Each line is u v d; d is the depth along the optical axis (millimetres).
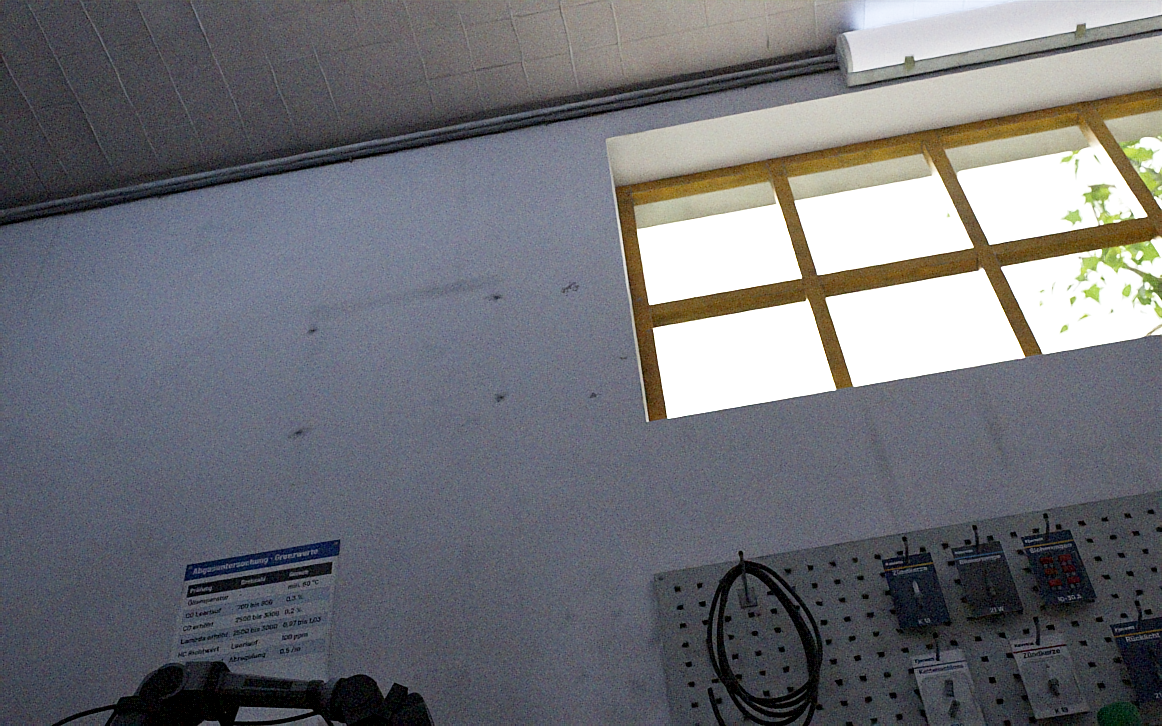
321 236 3162
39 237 3374
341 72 3290
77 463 2716
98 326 3051
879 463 2350
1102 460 2270
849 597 2137
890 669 2028
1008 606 2042
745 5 3245
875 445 2382
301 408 2722
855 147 3311
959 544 2176
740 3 3241
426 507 2460
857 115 3267
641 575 2259
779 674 2055
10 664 2354
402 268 3013
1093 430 2321
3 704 2291
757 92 3295
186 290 3095
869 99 3238
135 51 3210
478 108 3391
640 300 3020
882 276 2949
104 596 2435
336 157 3378
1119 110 3267
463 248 3029
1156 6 3151
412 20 3207
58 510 2624
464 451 2550
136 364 2923
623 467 2448
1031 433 2340
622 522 2352
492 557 2344
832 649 2071
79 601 2436
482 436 2571
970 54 3194
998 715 1942
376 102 3357
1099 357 2445
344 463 2582
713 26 3278
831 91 3241
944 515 2242
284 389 2775
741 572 2119
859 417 2439
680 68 3354
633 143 3275
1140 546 2113
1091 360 2443
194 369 2875
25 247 3351
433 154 3342
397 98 3353
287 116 3365
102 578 2469
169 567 2460
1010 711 1943
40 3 3107
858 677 2027
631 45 3298
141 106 3315
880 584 2145
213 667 1775
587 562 2299
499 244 3017
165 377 2872
